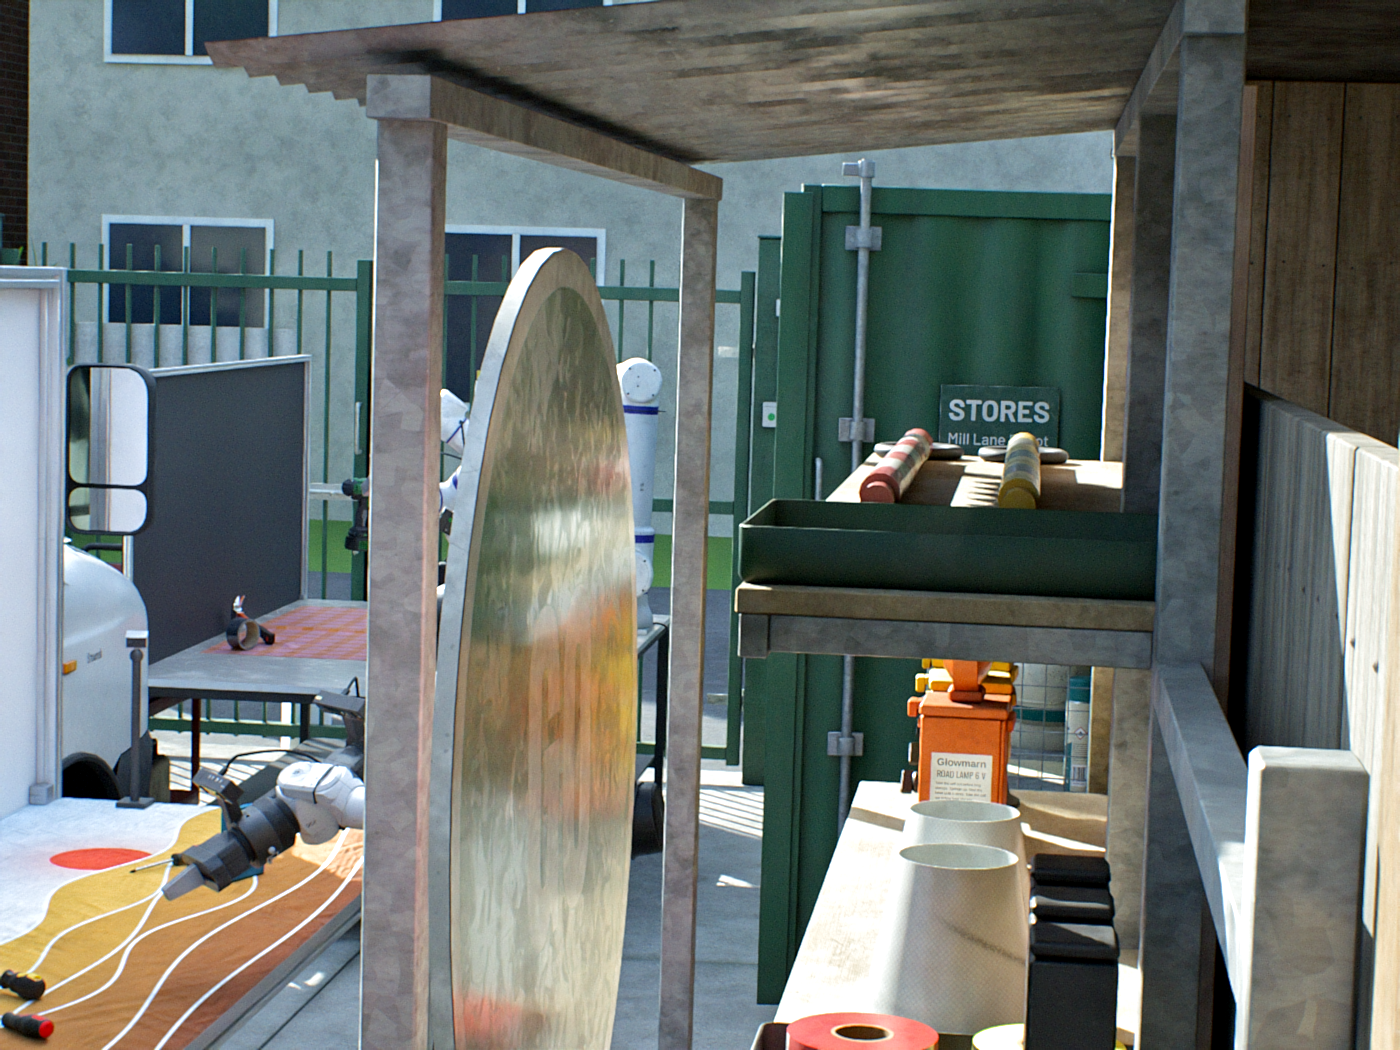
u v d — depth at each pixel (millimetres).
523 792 1448
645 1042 6539
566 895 1592
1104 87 2578
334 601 9260
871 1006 2093
